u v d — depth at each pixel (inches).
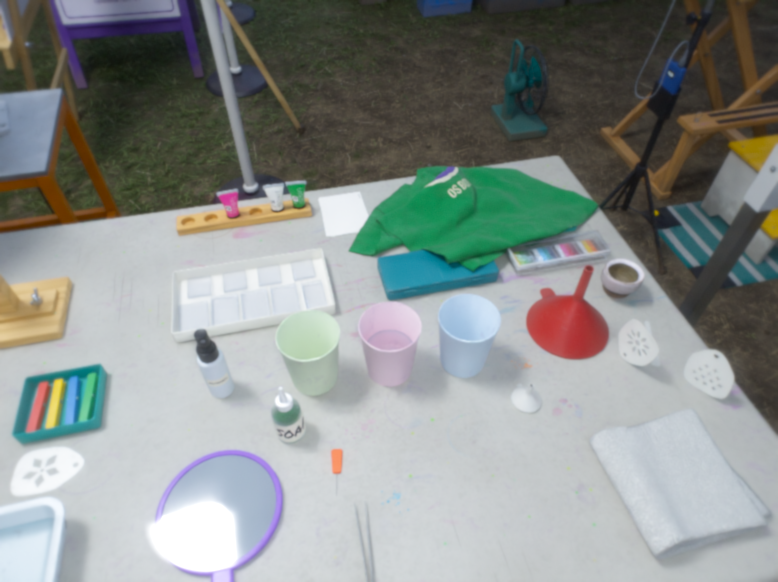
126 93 105.47
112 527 24.18
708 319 69.90
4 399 28.33
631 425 27.57
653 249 78.27
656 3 134.94
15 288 32.47
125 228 36.93
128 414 27.78
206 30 123.87
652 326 31.74
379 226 37.12
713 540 23.83
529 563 23.30
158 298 32.87
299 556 23.40
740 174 76.14
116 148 93.57
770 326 69.24
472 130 98.28
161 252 35.45
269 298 32.85
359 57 115.82
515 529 24.19
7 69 109.97
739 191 76.77
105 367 29.62
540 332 30.69
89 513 24.57
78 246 35.75
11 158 51.33
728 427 27.57
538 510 24.75
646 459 25.33
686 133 77.99
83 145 63.65
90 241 36.07
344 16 129.49
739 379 64.05
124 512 24.59
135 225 37.14
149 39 120.33
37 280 33.76
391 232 36.27
